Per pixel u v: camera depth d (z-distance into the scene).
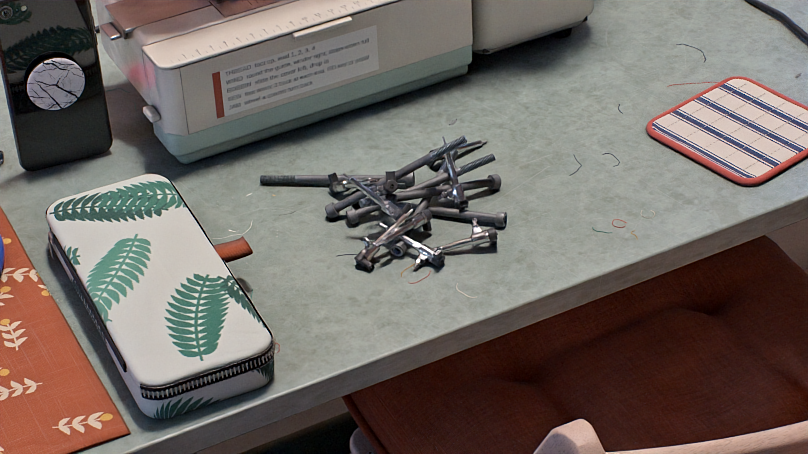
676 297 1.463
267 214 1.259
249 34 1.280
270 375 1.115
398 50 1.335
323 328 1.158
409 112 1.353
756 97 1.338
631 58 1.398
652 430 1.332
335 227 1.244
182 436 1.089
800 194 1.248
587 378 1.389
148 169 1.310
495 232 1.207
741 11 1.447
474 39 1.375
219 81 1.275
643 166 1.283
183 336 1.105
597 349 1.413
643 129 1.320
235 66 1.276
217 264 1.164
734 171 1.265
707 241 1.221
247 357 1.095
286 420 2.080
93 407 1.106
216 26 1.291
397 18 1.320
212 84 1.274
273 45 1.282
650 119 1.330
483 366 1.410
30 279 1.211
